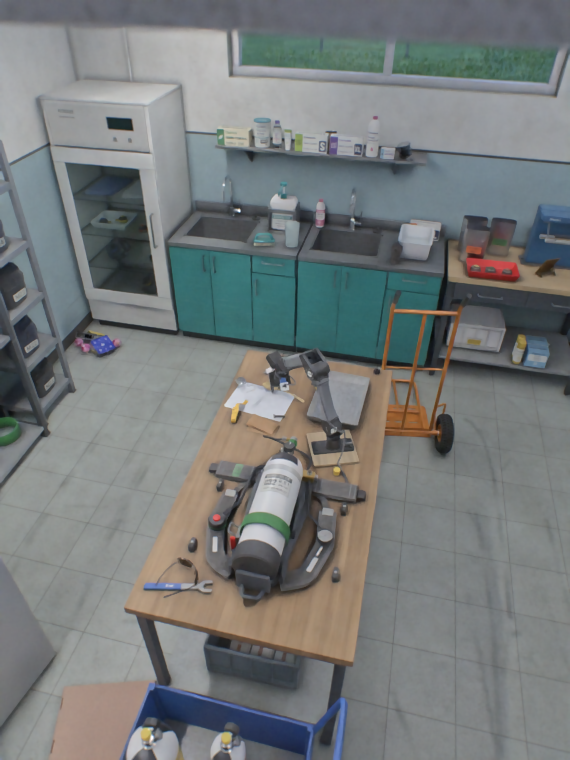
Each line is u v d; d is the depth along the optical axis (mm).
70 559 3007
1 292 3290
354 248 4305
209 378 4250
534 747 2324
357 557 2043
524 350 4033
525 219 3988
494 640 2682
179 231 4200
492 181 3879
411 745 2326
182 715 2104
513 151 3729
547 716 2418
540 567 2999
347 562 2027
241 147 3897
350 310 4085
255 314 4302
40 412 3624
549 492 3410
